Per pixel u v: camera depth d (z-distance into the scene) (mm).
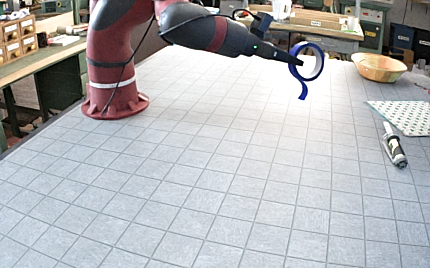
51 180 691
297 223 584
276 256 517
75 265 492
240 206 629
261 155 784
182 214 610
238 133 877
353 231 557
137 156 780
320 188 671
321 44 2442
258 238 555
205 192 666
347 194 650
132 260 510
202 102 1050
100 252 521
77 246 529
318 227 572
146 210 618
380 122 938
